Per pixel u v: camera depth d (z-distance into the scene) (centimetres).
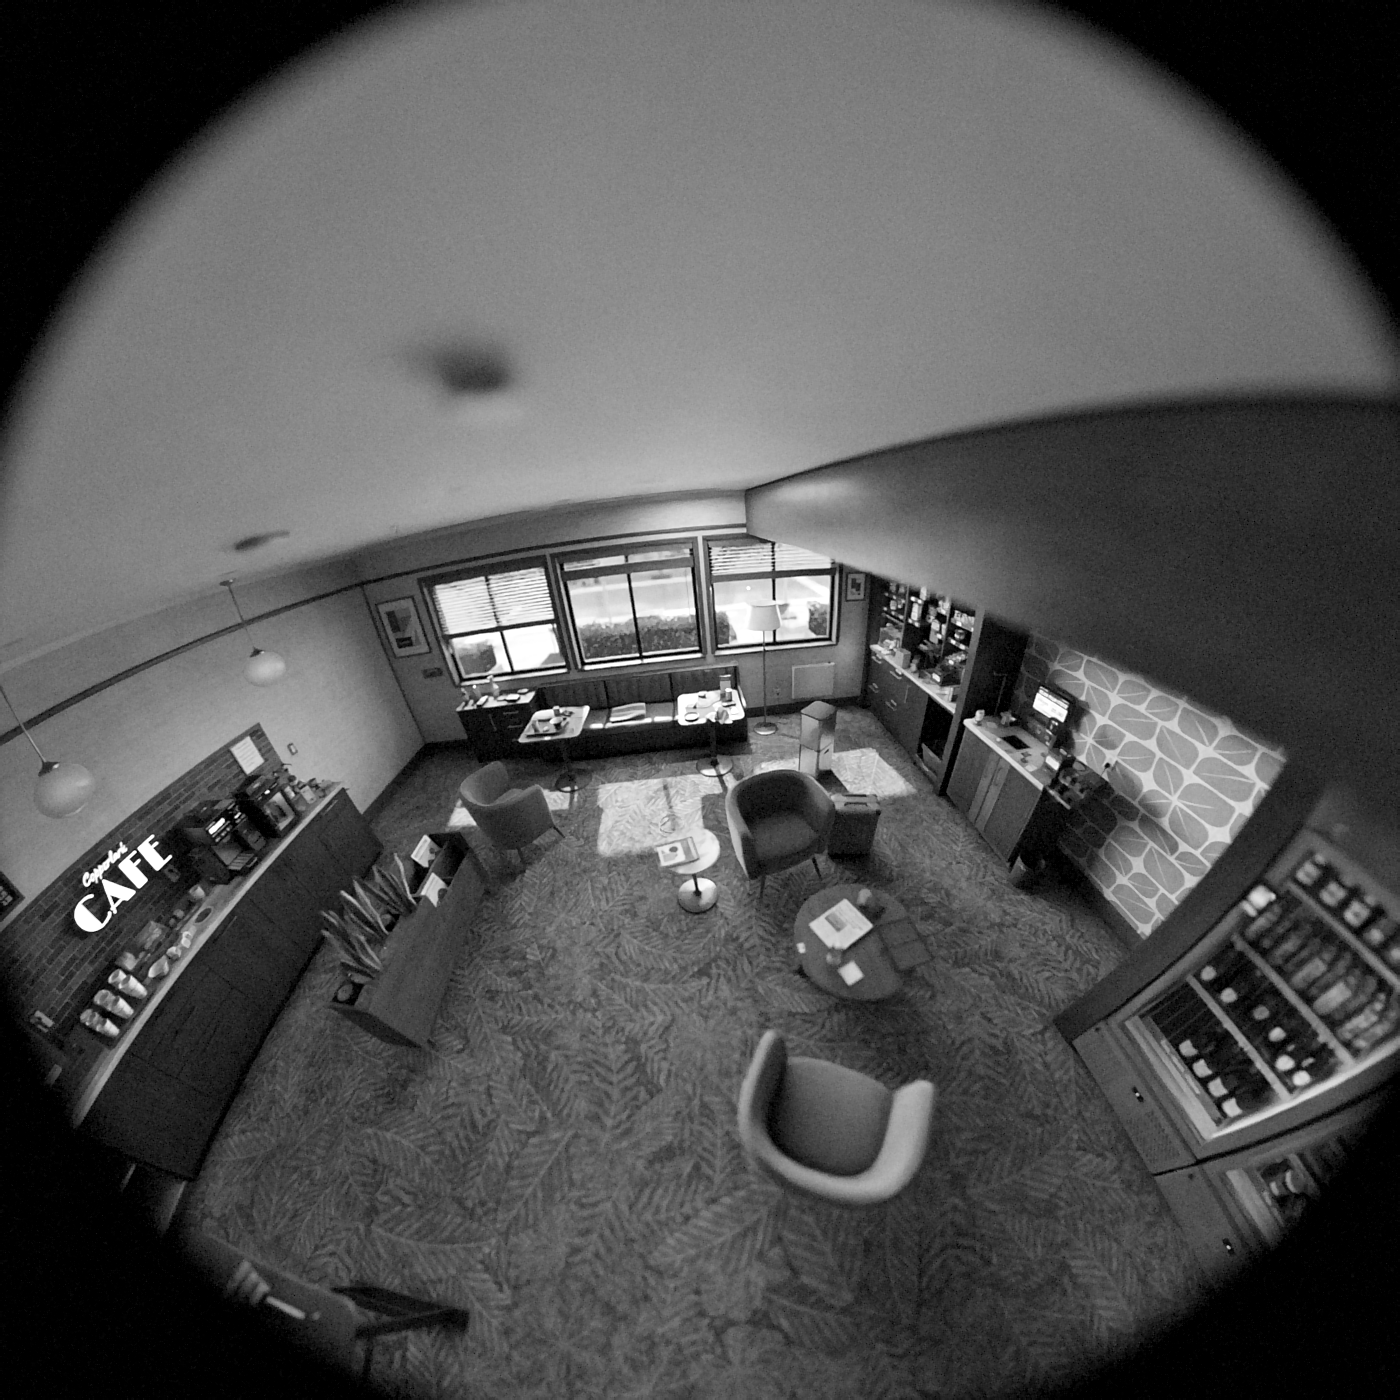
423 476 83.7
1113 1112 105.4
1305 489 20.0
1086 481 51.2
